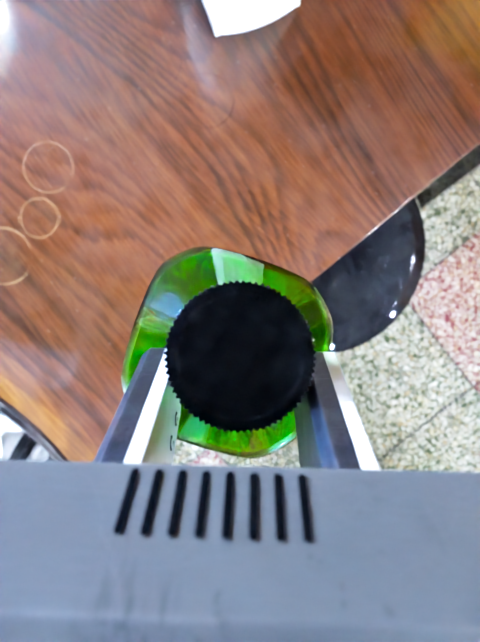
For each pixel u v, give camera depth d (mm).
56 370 508
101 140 483
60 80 475
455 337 1289
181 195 490
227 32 471
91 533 61
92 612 52
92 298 500
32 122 479
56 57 473
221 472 70
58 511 63
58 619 52
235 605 53
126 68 475
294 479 69
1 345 504
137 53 474
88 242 494
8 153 482
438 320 1282
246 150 486
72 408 513
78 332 504
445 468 1329
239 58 476
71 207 489
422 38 478
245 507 64
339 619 52
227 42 474
